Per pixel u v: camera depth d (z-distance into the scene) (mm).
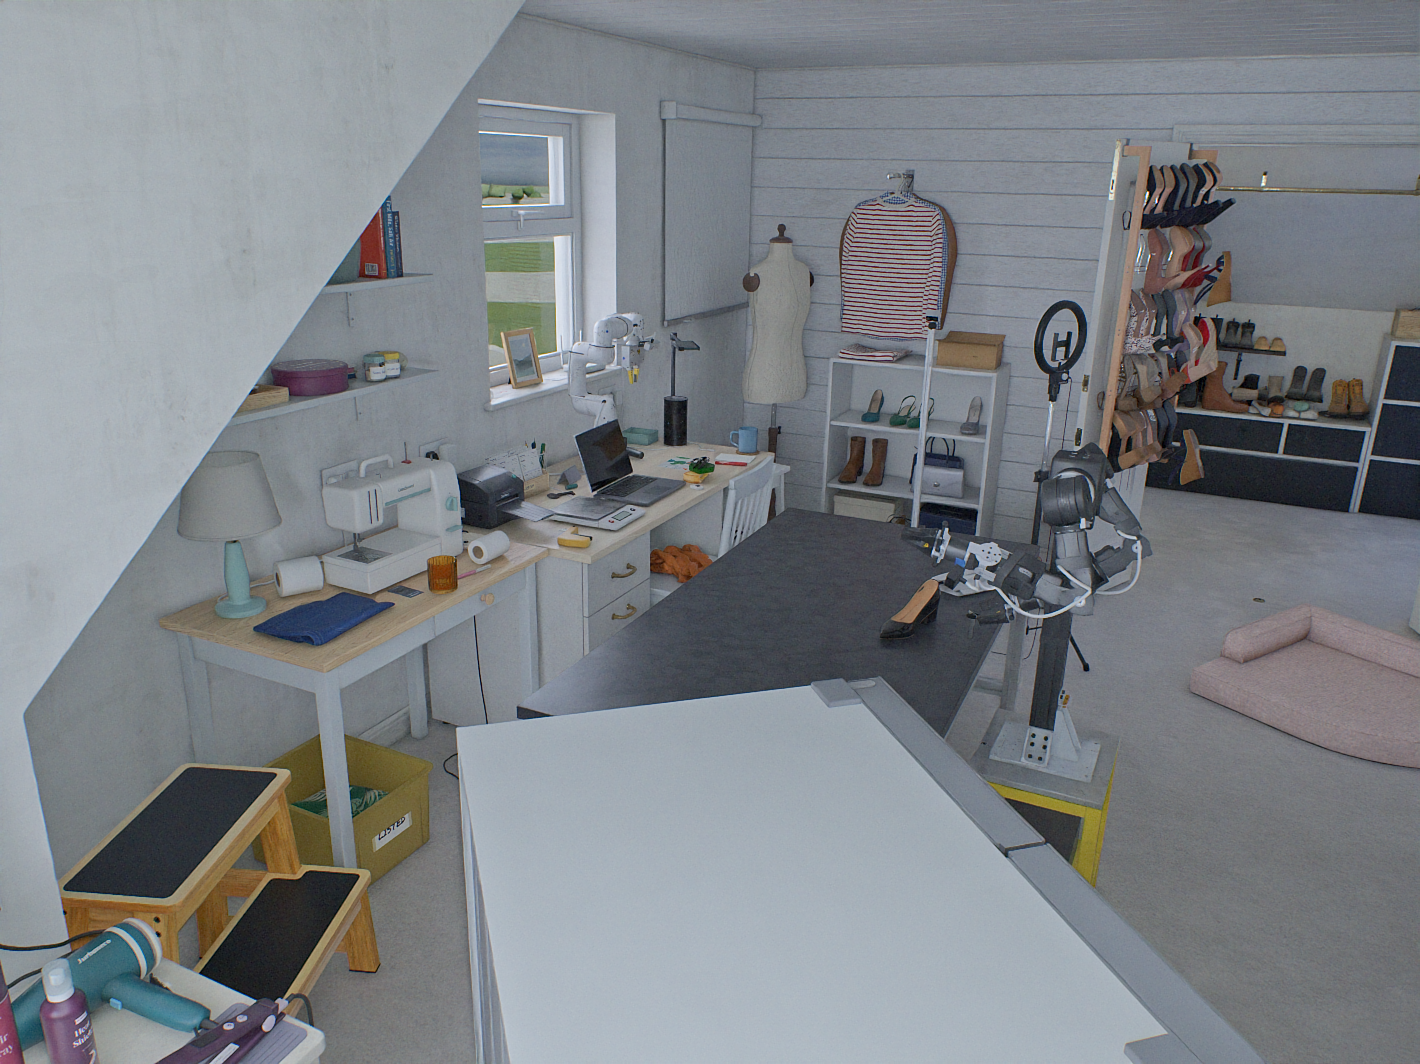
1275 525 6095
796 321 5045
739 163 5283
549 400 4140
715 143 5016
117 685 2631
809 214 5400
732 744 1627
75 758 2560
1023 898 1292
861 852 1374
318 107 1711
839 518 3713
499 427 3876
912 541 2451
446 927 2733
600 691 2443
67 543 1445
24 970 1488
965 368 4972
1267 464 6457
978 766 2622
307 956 2196
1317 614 4294
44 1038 1353
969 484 5376
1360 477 6318
